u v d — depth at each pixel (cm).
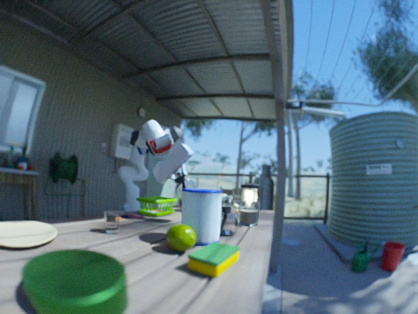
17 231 22.8
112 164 271.4
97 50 182.6
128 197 127.4
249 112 376.9
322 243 217.8
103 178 254.4
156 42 172.9
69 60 169.1
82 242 31.7
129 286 20.9
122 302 14.0
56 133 173.3
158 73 255.6
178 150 68.7
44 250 22.0
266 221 72.0
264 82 240.4
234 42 165.3
